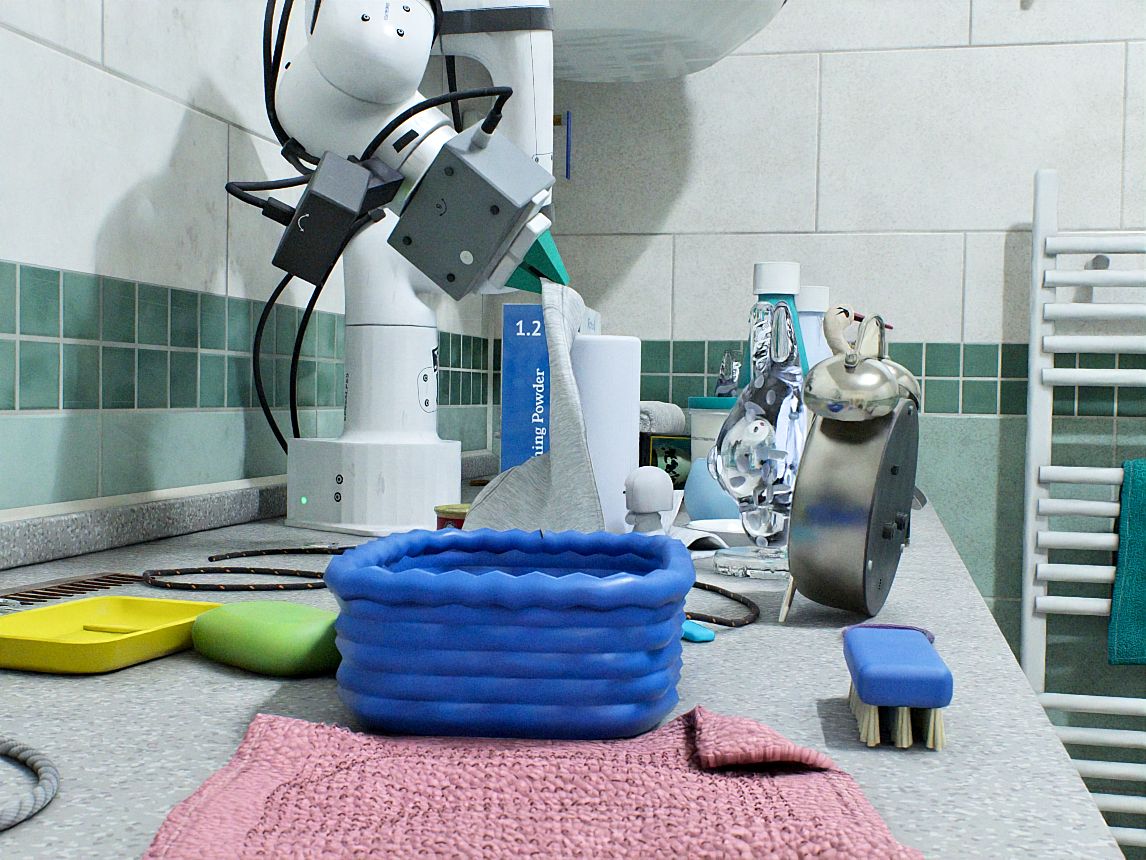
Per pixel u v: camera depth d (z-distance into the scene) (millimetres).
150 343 1076
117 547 1004
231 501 1179
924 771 439
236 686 546
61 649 554
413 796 384
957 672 600
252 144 1242
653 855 332
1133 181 1824
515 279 936
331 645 569
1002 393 1867
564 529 928
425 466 1145
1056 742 479
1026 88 1850
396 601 444
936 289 1882
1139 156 1821
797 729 491
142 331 1063
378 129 897
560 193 1991
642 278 1969
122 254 1033
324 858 328
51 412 948
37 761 415
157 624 657
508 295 2012
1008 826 383
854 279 1905
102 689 537
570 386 900
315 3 891
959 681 581
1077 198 1840
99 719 488
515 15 1102
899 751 463
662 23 1536
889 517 744
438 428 1793
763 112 1926
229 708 509
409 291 1163
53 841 357
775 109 1922
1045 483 1773
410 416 1161
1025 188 1853
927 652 487
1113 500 1840
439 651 447
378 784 384
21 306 912
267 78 923
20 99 906
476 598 440
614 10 1514
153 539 1053
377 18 867
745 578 900
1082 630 1853
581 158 1983
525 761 396
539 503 993
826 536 707
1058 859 356
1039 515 1775
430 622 447
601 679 446
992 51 1858
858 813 374
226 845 333
